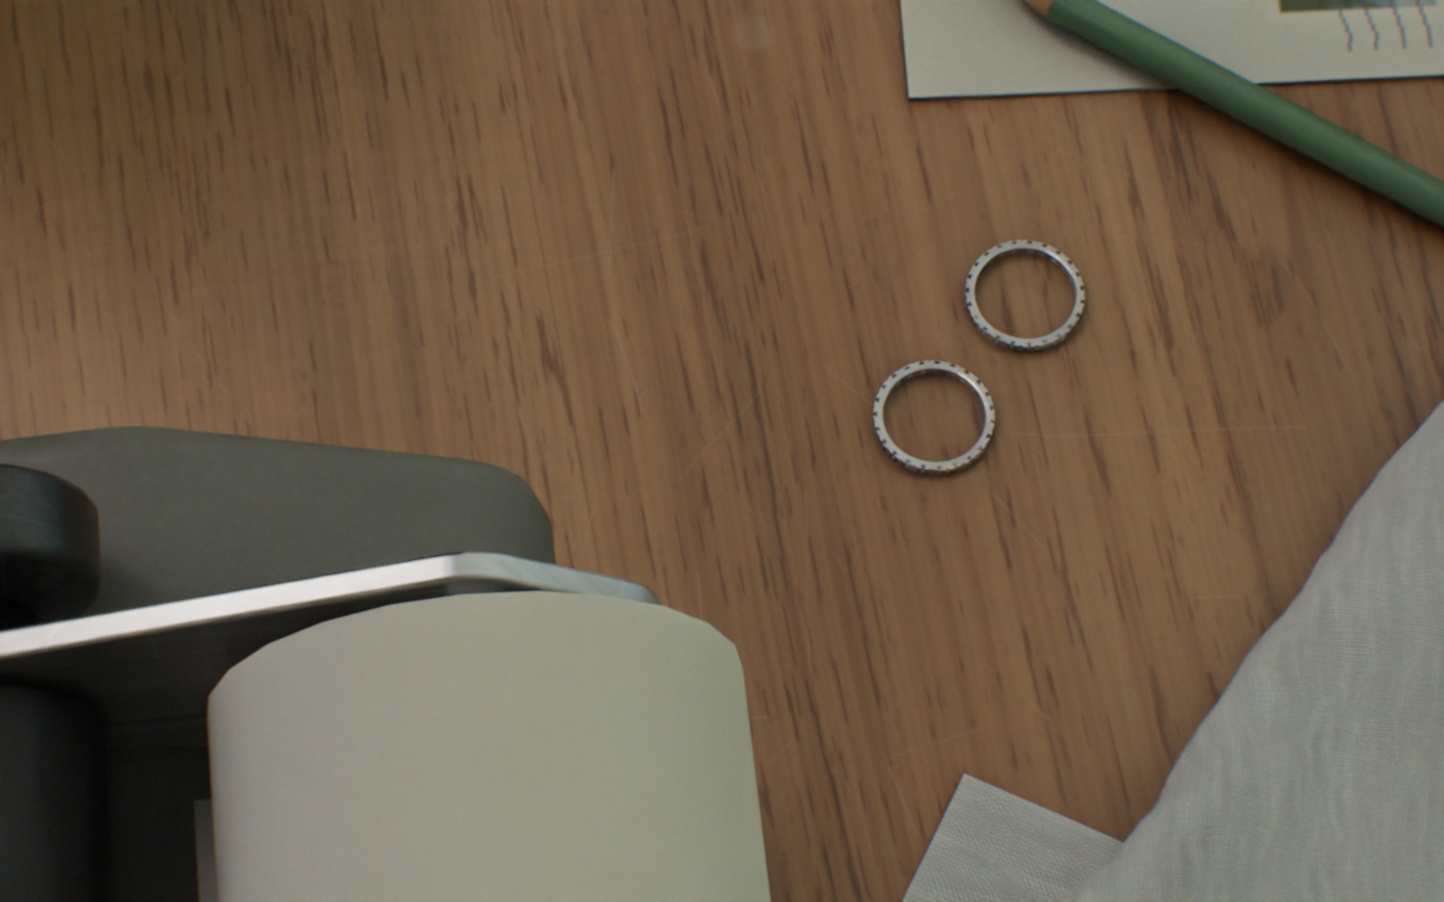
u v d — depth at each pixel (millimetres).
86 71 678
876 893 617
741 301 660
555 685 440
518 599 443
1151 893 600
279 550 518
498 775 434
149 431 519
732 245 665
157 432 519
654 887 434
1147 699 631
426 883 429
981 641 635
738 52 681
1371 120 676
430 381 654
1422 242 666
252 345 656
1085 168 672
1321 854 614
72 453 515
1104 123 675
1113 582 640
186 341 656
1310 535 643
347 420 650
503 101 676
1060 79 678
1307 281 663
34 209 666
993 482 647
